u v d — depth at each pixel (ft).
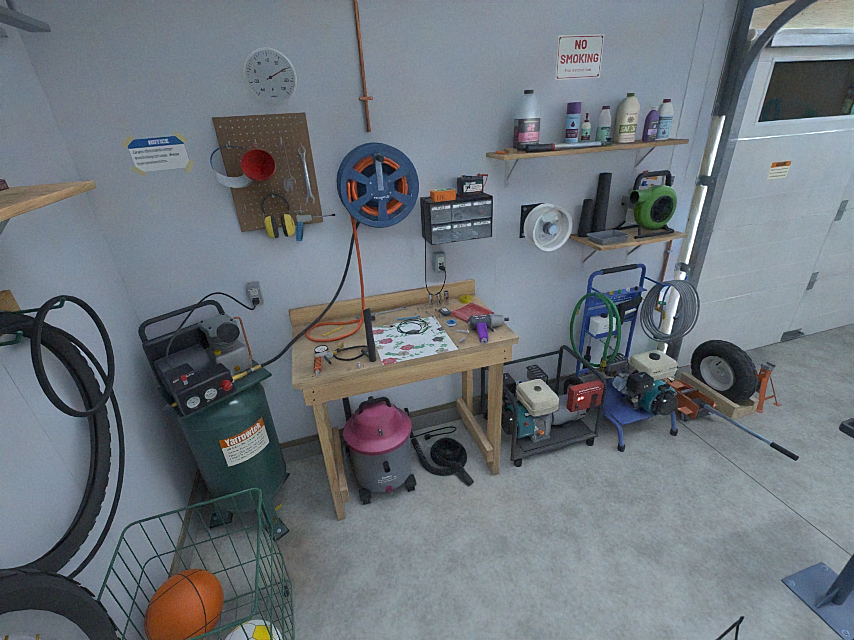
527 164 6.825
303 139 5.633
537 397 7.304
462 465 7.532
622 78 6.673
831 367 9.743
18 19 3.774
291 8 5.059
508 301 7.895
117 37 4.713
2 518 3.177
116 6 4.602
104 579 4.002
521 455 7.500
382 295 6.934
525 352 8.583
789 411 8.482
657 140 6.877
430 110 6.026
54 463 3.833
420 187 6.467
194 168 5.475
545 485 7.150
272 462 6.291
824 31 7.197
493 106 6.266
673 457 7.558
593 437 7.865
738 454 7.542
